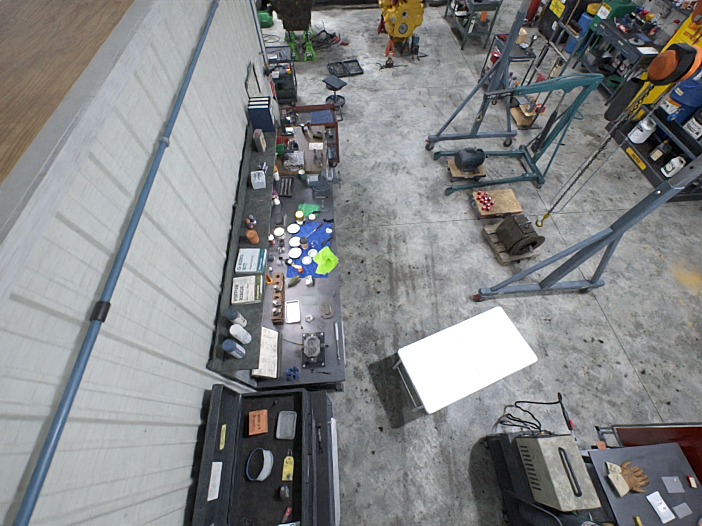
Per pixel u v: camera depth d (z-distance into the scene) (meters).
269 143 2.781
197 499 1.325
